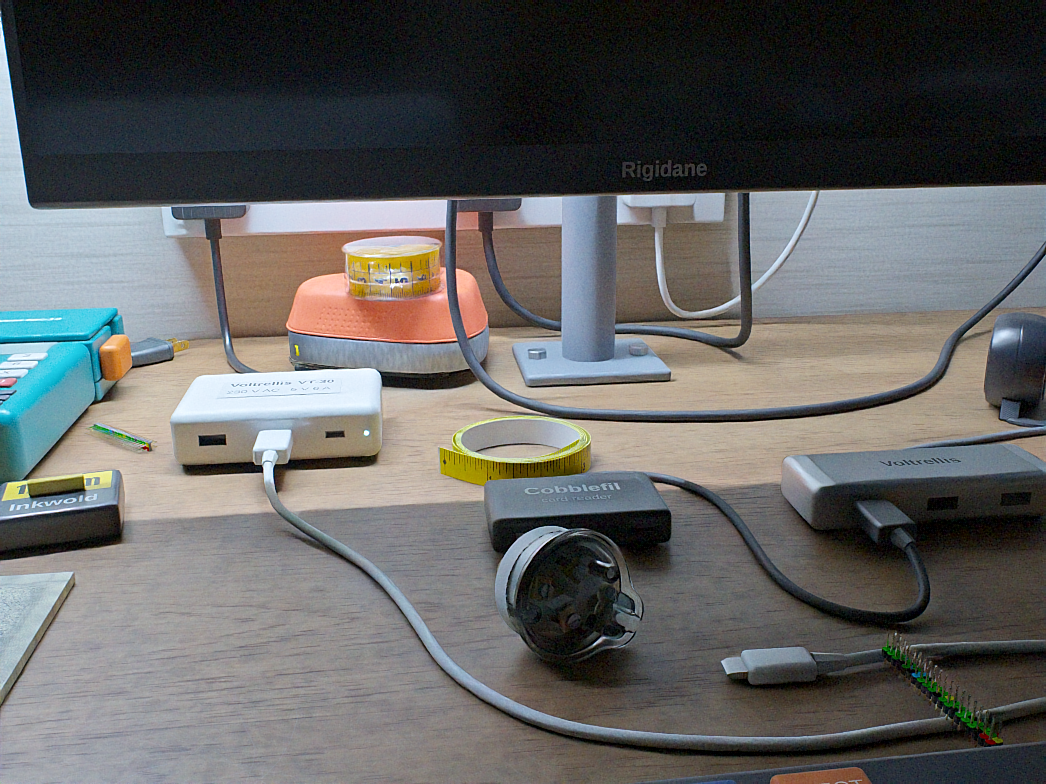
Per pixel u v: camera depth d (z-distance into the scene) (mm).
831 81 450
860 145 460
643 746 293
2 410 467
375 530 432
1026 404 554
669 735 292
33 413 488
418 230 712
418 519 442
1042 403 583
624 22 432
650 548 413
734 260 773
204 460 496
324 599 376
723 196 730
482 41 428
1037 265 803
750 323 643
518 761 288
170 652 343
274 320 745
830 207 770
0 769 287
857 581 385
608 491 426
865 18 444
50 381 518
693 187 457
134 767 287
